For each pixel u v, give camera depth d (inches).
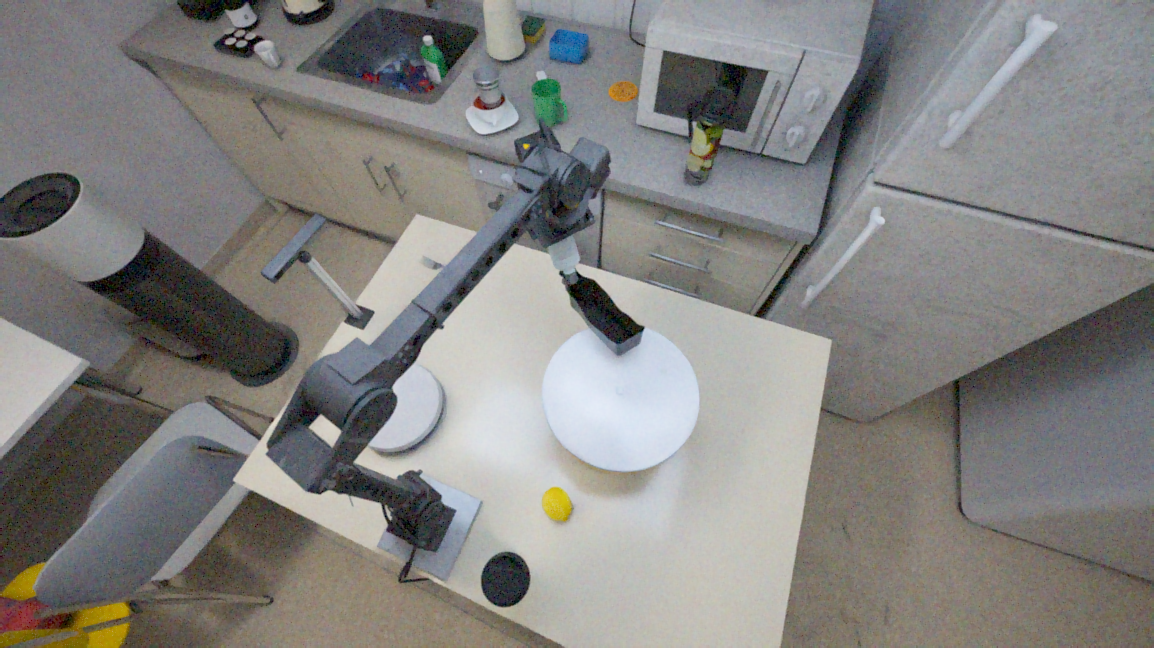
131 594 43.86
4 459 67.64
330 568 64.59
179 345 76.51
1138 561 54.05
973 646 56.69
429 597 62.30
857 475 66.38
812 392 40.96
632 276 62.76
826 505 64.80
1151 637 56.15
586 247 60.54
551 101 47.77
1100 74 25.13
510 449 40.12
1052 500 50.61
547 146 24.43
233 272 89.29
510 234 22.68
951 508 63.77
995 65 26.61
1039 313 39.62
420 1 63.40
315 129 63.52
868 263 42.49
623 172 47.04
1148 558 52.39
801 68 38.19
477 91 50.11
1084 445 48.71
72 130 62.31
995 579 59.72
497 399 42.27
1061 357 54.55
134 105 67.66
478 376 43.41
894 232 38.62
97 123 64.47
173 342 75.43
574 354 35.03
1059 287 36.81
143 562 42.62
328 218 93.44
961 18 29.54
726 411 40.61
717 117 38.52
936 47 32.11
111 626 44.15
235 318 67.80
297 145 69.10
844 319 50.31
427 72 64.65
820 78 38.25
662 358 34.49
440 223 52.18
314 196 81.62
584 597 34.74
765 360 42.58
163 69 66.19
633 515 37.16
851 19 39.18
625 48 56.32
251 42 59.91
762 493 37.39
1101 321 51.00
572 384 33.94
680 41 40.25
